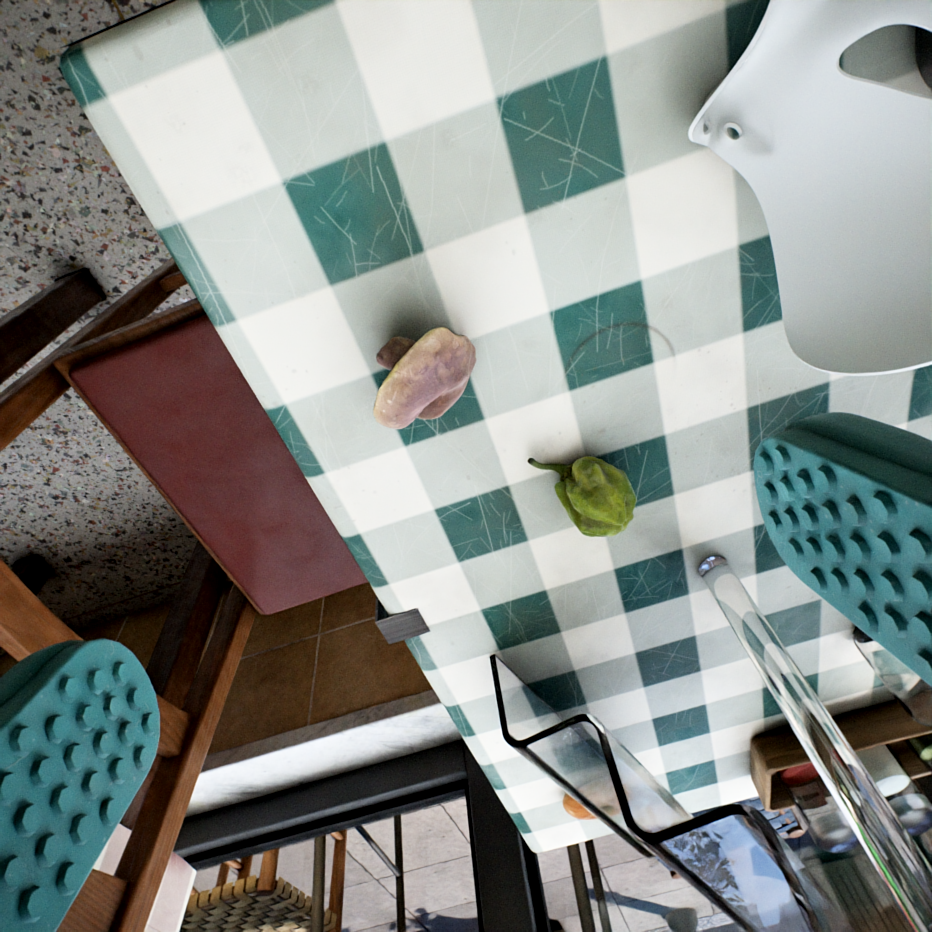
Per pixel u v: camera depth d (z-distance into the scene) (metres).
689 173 0.255
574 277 0.275
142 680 0.084
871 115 0.208
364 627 1.113
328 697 1.013
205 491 0.669
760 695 0.484
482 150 0.242
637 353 0.300
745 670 0.462
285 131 0.232
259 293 0.265
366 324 0.278
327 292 0.268
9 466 1.137
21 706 0.064
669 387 0.313
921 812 0.458
